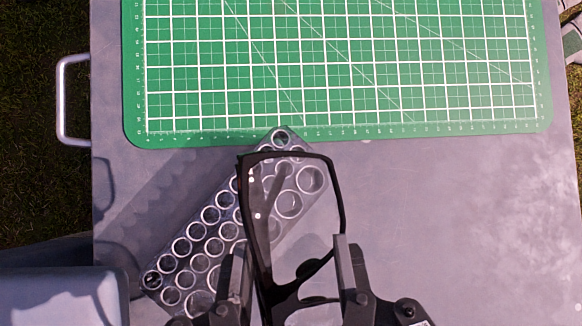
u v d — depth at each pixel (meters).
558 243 0.417
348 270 0.180
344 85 0.401
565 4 1.095
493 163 0.416
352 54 0.405
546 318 0.409
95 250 0.365
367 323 0.156
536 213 0.417
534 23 0.432
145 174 0.375
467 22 0.422
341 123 0.398
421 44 0.414
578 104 1.098
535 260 0.412
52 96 0.944
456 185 0.409
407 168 0.404
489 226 0.410
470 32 0.422
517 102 0.422
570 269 0.416
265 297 0.188
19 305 0.307
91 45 0.379
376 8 0.412
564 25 1.100
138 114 0.376
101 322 0.304
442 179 0.408
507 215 0.413
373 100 0.404
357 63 0.405
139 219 0.371
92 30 0.380
